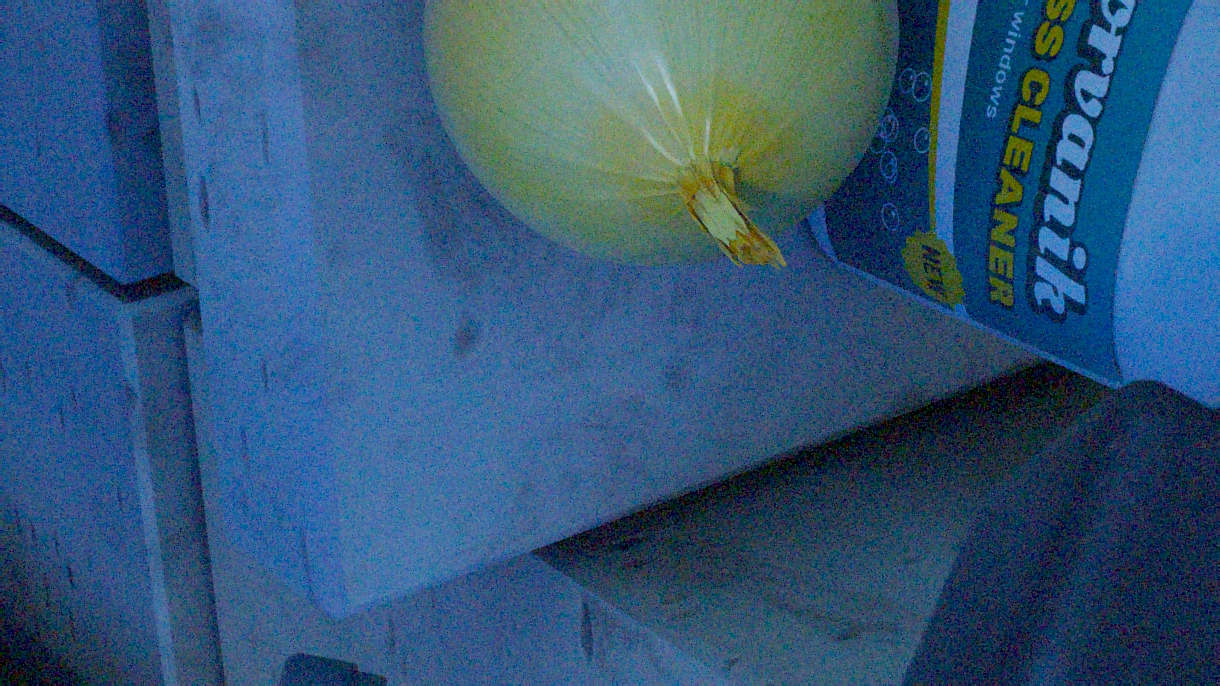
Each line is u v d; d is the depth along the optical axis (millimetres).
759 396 603
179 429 756
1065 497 148
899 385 629
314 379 532
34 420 817
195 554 773
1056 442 157
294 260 522
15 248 791
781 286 597
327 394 533
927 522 603
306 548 549
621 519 610
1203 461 148
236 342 551
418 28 519
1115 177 508
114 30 705
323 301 525
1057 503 148
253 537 571
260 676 756
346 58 511
